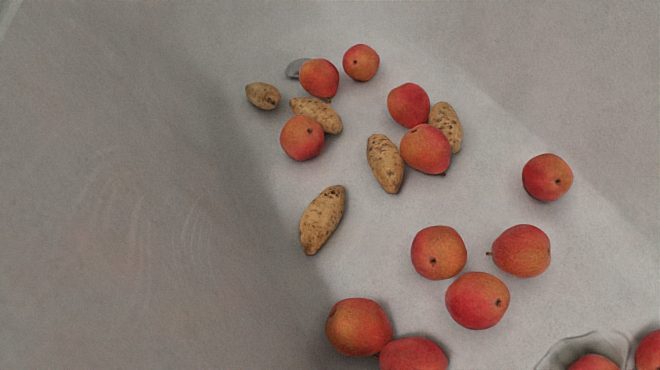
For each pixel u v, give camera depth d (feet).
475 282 1.363
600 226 1.707
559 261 1.638
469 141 1.983
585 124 1.684
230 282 1.207
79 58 0.869
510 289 1.582
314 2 2.432
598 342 1.452
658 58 1.209
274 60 2.363
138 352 0.530
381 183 1.761
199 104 2.065
